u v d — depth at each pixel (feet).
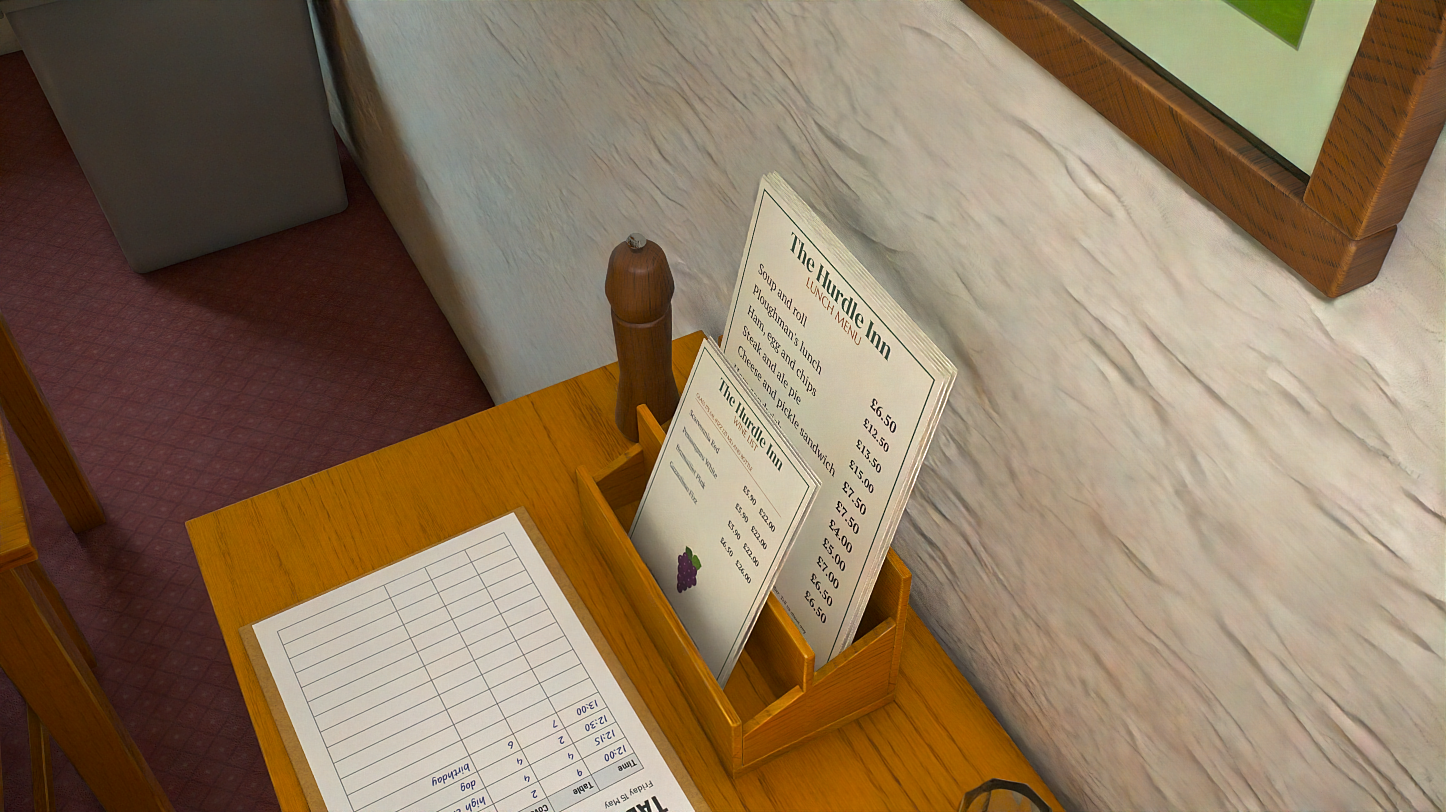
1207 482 2.204
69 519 7.183
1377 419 1.835
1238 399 2.068
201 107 8.065
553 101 4.702
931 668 3.287
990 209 2.492
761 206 3.002
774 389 3.097
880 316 2.696
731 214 3.642
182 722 6.496
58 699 4.780
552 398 3.903
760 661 3.194
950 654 3.364
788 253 2.943
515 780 3.090
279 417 7.815
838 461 2.923
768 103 3.179
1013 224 2.444
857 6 2.660
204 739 6.433
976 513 2.979
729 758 3.047
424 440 3.801
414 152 7.320
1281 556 2.106
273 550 3.550
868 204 2.912
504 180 5.764
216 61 7.916
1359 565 1.960
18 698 6.596
